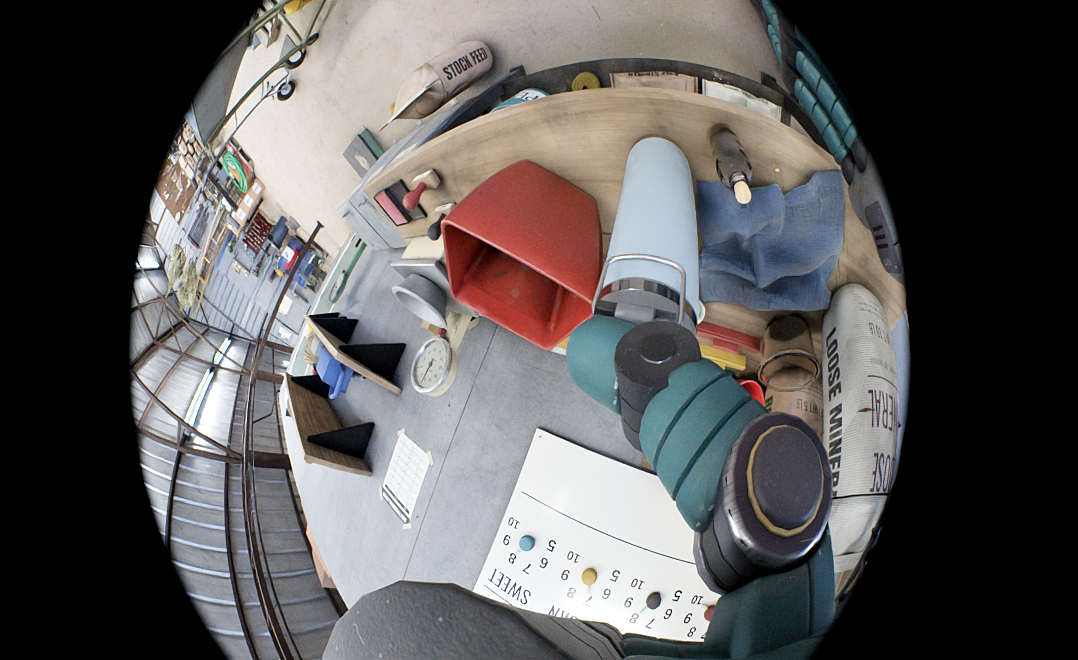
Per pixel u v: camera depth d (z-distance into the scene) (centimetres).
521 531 59.7
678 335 7.1
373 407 106.5
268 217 437.3
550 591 49.7
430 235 44.0
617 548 48.5
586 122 21.8
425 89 50.7
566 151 26.5
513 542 59.1
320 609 96.0
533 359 81.0
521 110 23.5
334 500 96.6
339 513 91.7
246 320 457.7
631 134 20.4
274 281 539.6
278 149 147.0
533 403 75.2
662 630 32.8
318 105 97.4
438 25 55.1
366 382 116.6
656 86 42.6
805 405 22.7
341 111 107.1
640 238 14.1
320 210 276.7
